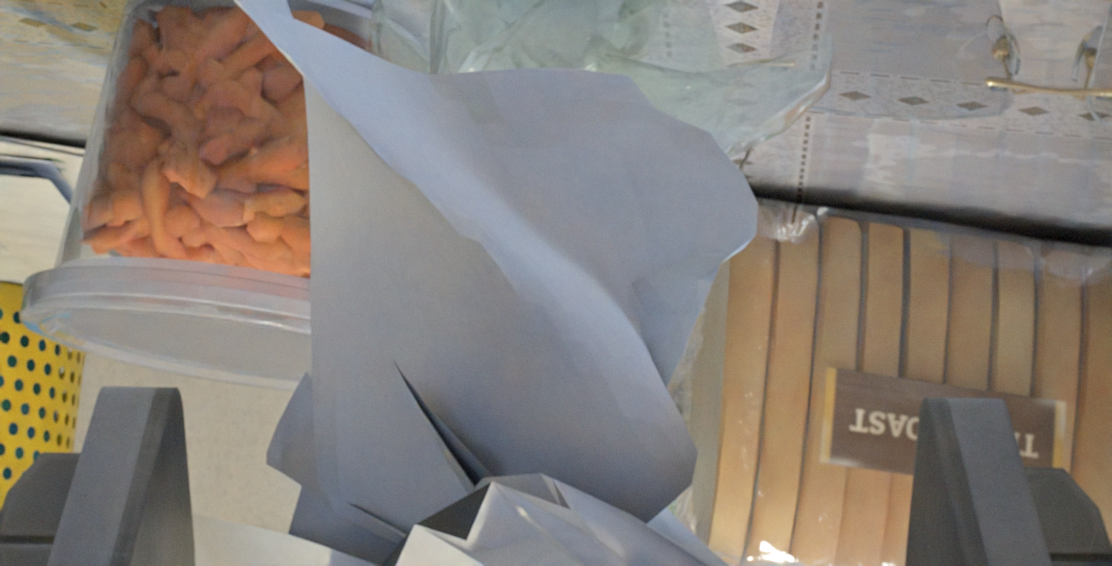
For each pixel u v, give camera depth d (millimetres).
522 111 218
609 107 219
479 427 190
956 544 168
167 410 181
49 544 174
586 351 175
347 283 204
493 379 186
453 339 190
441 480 197
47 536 174
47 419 1060
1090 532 173
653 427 175
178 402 186
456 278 184
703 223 203
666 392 184
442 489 197
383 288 199
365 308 202
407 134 188
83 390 1719
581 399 176
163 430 179
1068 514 175
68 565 164
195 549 197
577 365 175
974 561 164
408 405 199
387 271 197
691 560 164
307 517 209
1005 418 178
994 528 167
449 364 191
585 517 159
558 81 219
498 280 176
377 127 181
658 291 200
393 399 200
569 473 182
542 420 182
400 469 202
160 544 178
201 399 1700
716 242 200
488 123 216
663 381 195
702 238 202
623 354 179
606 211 210
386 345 200
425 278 191
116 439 177
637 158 213
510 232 184
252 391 1694
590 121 218
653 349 199
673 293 198
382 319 200
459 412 192
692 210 205
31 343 1055
